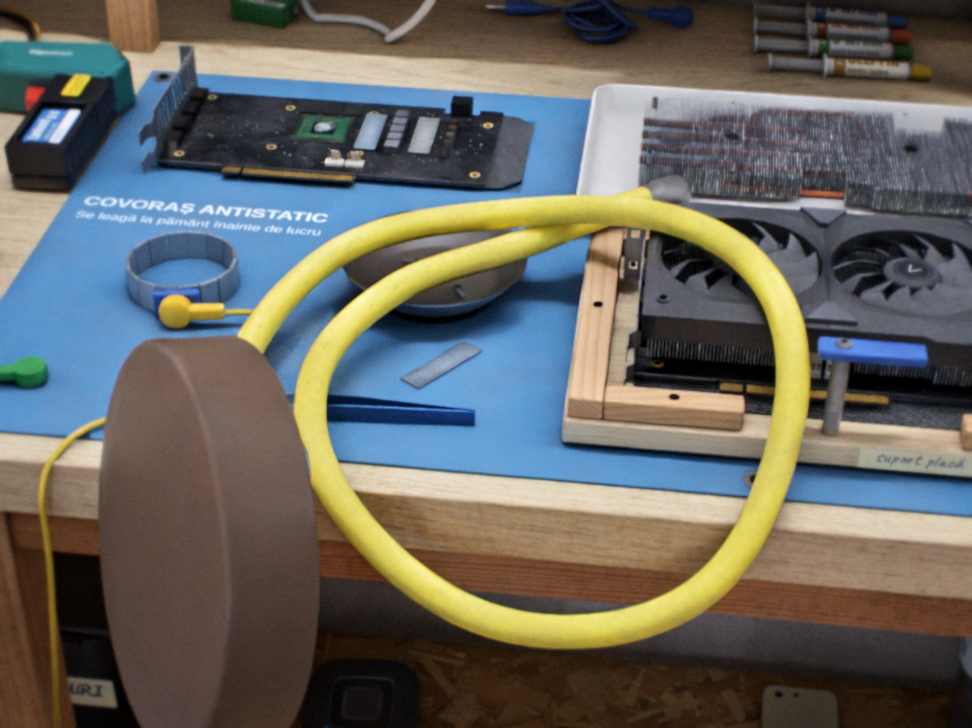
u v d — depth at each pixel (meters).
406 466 0.866
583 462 0.870
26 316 0.972
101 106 1.134
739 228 0.958
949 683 1.740
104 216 1.065
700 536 0.842
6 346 0.947
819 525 0.835
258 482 0.624
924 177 1.083
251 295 0.994
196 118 1.163
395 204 1.084
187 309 0.956
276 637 0.626
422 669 1.729
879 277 0.920
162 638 0.667
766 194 1.096
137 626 0.696
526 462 0.869
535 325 0.972
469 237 1.024
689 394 0.866
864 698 1.705
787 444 0.828
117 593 0.721
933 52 1.289
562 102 1.206
